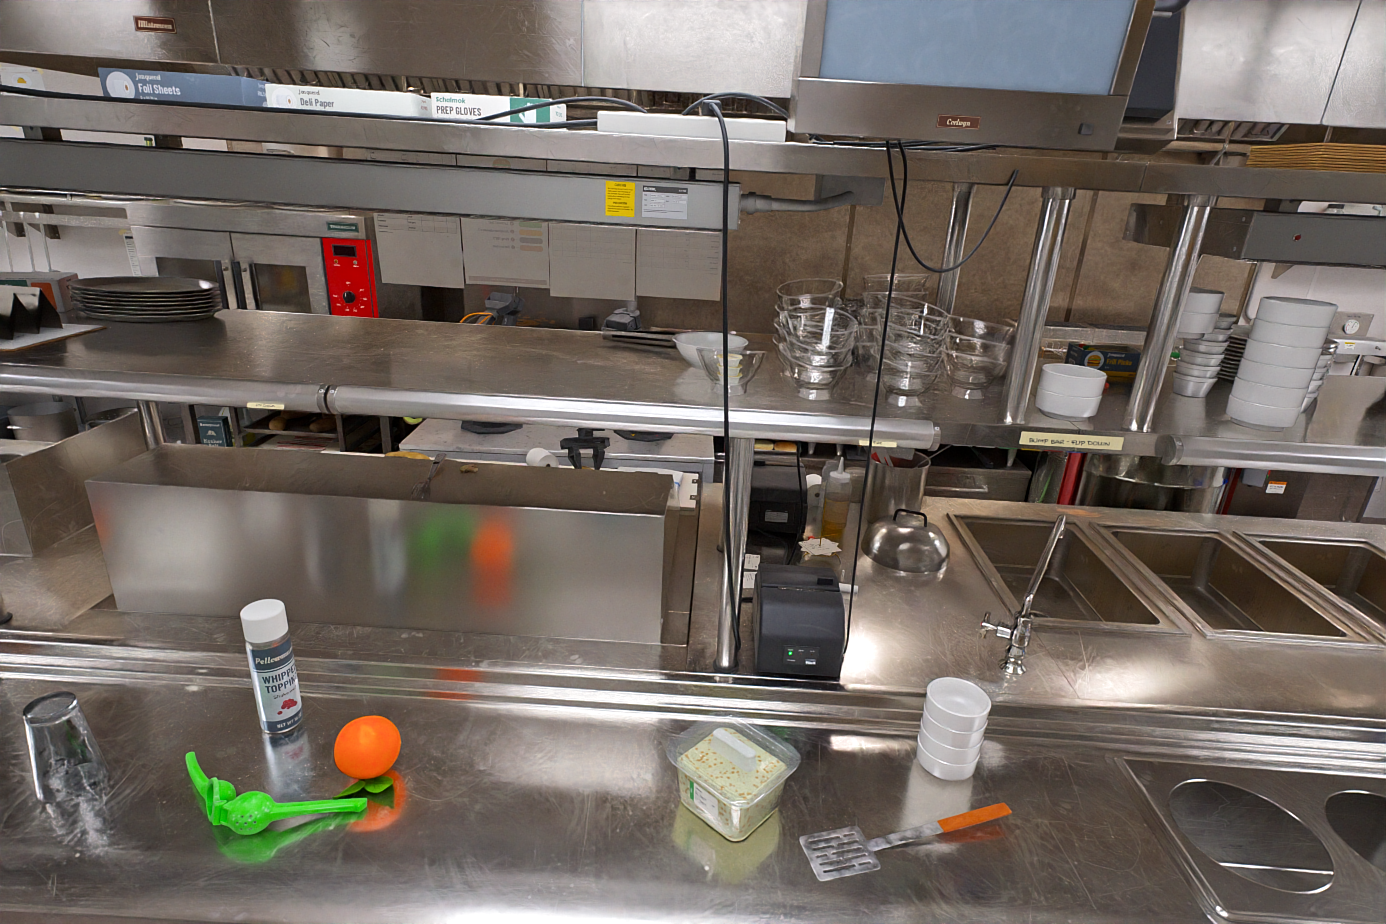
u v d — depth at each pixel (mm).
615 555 1477
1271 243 1175
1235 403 1323
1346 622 1758
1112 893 1114
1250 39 2140
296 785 1220
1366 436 1308
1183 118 2226
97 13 2213
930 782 1298
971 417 1291
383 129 1130
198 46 2234
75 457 1837
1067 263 4014
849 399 1357
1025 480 3410
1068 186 1127
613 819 1188
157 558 1513
